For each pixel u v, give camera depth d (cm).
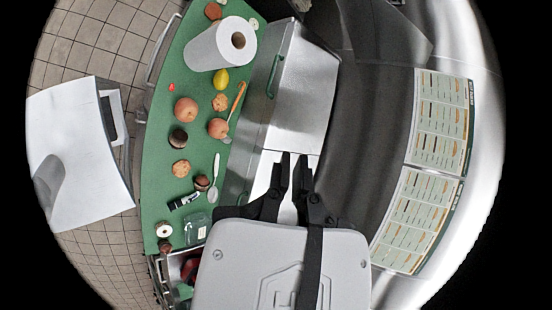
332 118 84.4
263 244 6.3
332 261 5.6
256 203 10.1
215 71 53.7
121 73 81.8
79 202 20.1
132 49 83.8
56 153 15.4
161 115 41.8
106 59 69.8
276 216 8.9
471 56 29.4
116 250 75.4
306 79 65.3
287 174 11.6
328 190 77.3
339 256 5.8
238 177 62.0
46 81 30.1
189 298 53.6
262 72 64.5
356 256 5.7
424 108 51.4
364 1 38.9
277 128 59.2
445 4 36.0
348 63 82.5
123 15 69.1
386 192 57.4
